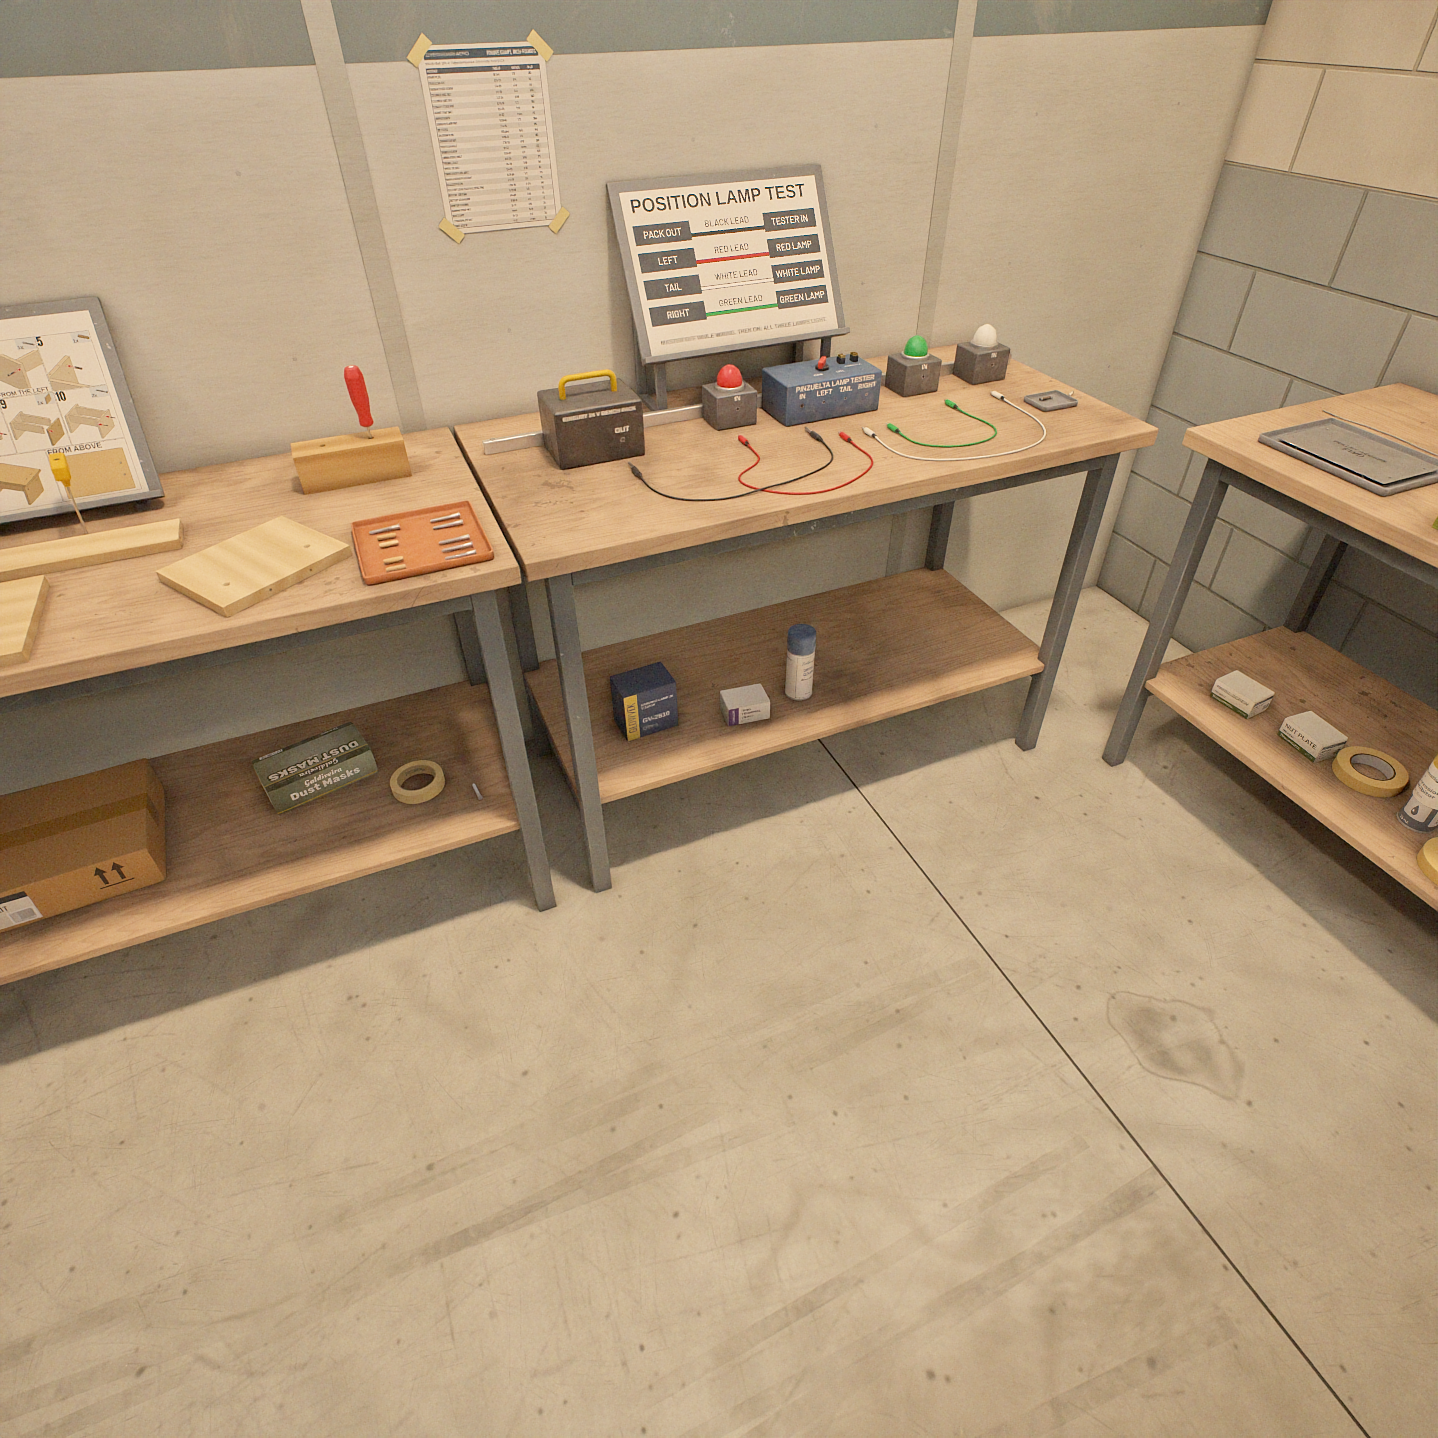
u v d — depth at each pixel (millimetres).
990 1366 1326
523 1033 1753
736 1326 1369
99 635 1273
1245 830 2142
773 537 1627
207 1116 1632
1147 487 2696
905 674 2171
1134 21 1922
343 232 1584
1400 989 1805
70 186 1406
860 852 2103
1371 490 1567
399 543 1464
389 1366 1335
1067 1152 1564
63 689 1286
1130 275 2309
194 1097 1660
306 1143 1592
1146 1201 1501
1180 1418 1276
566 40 1548
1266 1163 1546
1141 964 1858
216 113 1424
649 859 2094
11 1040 1755
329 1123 1620
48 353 1483
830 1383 1313
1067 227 2154
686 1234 1470
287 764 1851
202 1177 1549
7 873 1601
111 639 1265
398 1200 1516
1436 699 2085
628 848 2121
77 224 1436
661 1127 1607
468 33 1489
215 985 1845
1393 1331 1354
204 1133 1608
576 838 2148
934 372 1936
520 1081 1677
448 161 1582
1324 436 1727
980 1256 1440
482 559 1414
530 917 1969
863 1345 1348
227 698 2013
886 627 2327
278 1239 1472
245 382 1660
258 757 1967
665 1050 1722
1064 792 2248
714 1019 1772
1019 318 2252
